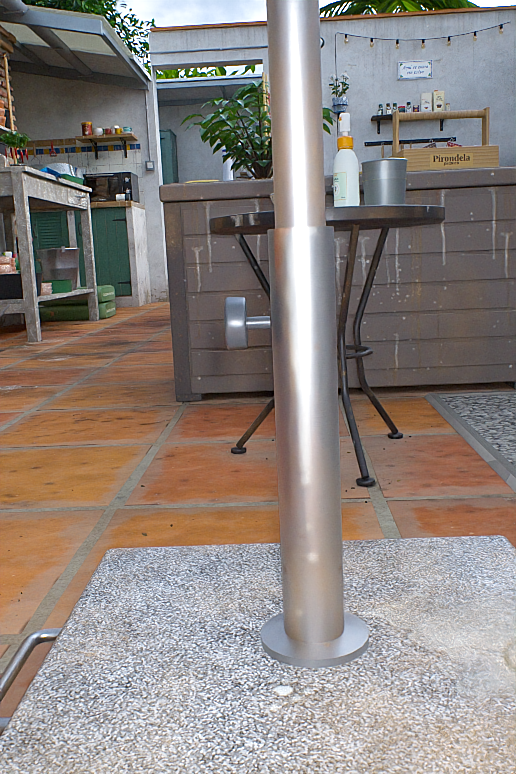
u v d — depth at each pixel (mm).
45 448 1619
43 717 539
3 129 4664
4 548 1048
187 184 1955
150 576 772
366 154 6881
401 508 1135
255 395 2115
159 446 1590
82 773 478
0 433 1780
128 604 711
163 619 678
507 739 492
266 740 502
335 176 1227
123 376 2591
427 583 726
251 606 695
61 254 4814
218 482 1310
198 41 6771
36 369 2867
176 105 9530
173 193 1958
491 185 1930
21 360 3178
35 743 510
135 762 486
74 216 6521
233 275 1999
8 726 532
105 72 6749
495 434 1535
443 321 1997
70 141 6944
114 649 629
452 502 1152
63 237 6545
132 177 6649
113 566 802
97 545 1043
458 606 677
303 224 554
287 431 581
